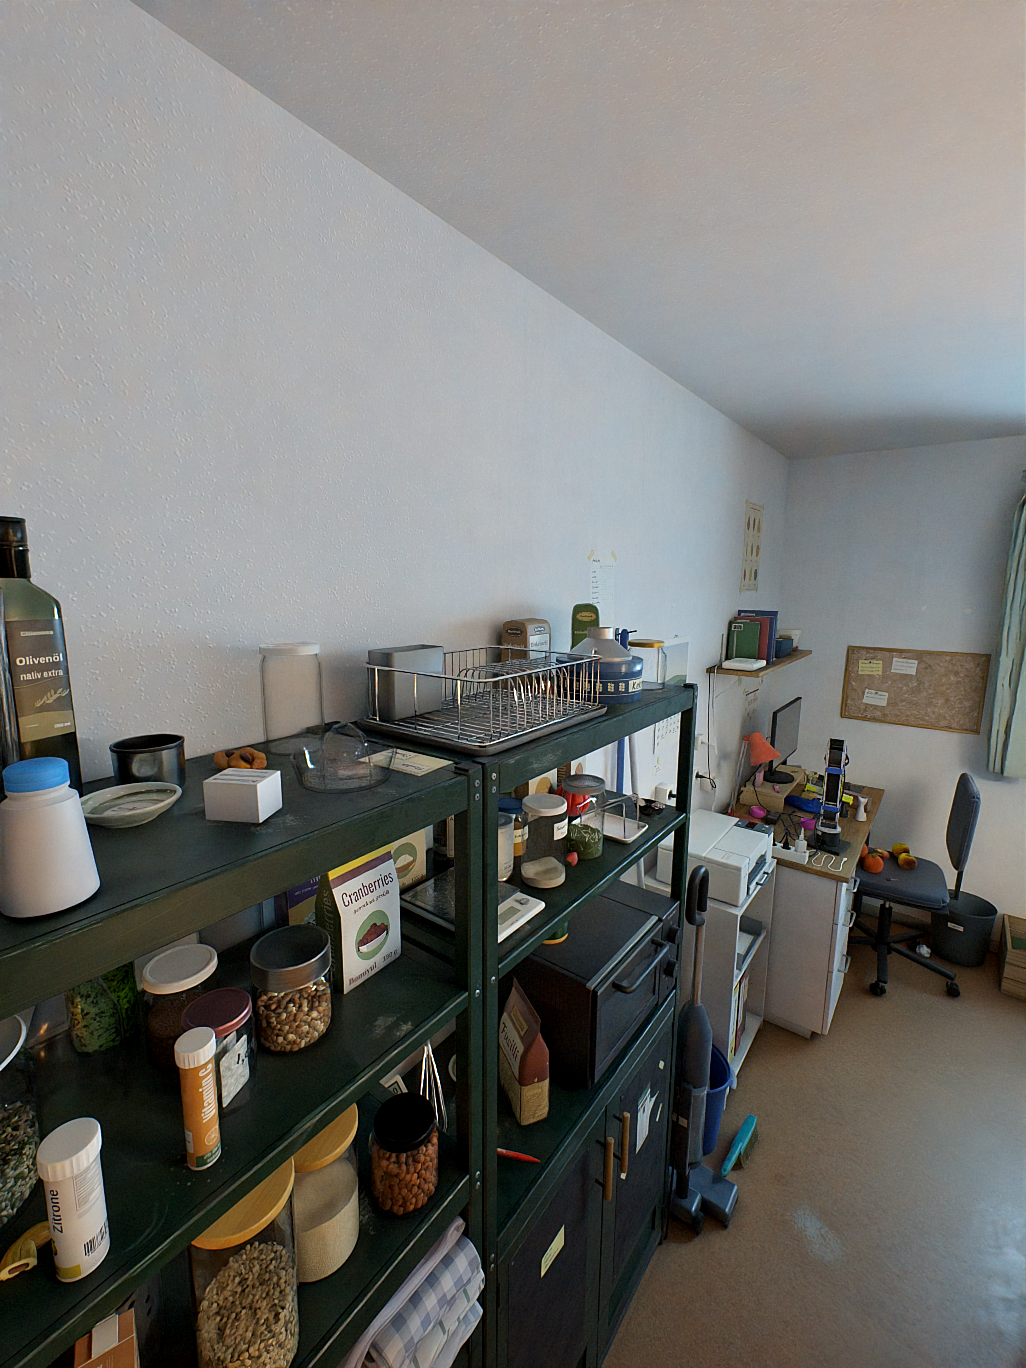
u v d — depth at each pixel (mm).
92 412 712
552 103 840
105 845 563
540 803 1090
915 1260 1651
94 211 694
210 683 858
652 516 1971
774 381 1995
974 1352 1460
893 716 3141
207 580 839
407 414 1095
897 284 1343
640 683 1259
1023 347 1702
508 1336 1017
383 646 1109
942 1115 2095
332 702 1031
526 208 1076
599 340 1592
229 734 889
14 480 662
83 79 674
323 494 972
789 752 3128
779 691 3478
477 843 797
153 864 527
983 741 2938
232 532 860
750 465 2740
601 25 723
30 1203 544
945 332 1600
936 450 2901
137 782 669
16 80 630
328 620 1006
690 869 2097
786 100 834
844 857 2409
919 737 3094
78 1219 478
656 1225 1618
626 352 1714
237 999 652
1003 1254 1670
